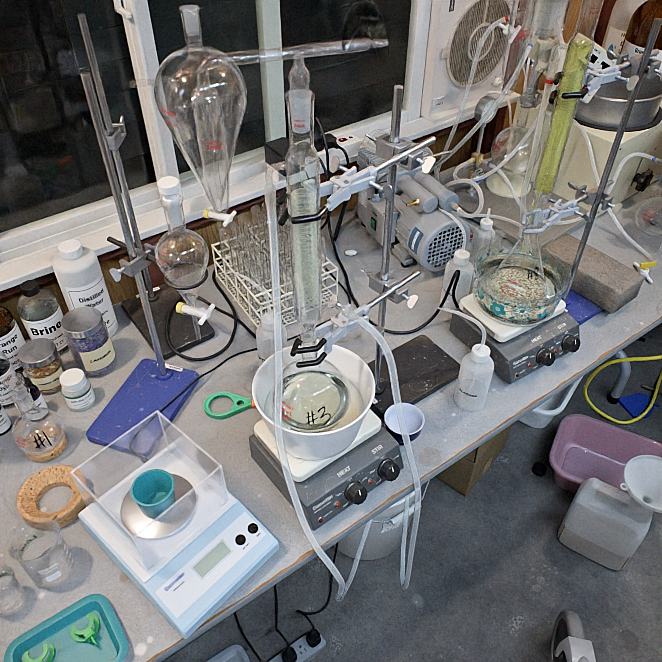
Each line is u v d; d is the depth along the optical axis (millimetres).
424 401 1252
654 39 1040
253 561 978
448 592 1729
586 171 1651
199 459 1152
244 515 1017
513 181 1788
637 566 1785
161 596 925
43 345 1229
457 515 1896
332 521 1065
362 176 832
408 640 1639
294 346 951
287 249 1454
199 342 1354
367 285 1506
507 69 1882
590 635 1650
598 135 1586
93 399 1236
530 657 1610
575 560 1796
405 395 1236
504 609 1697
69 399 1202
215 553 974
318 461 1034
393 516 1628
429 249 1528
